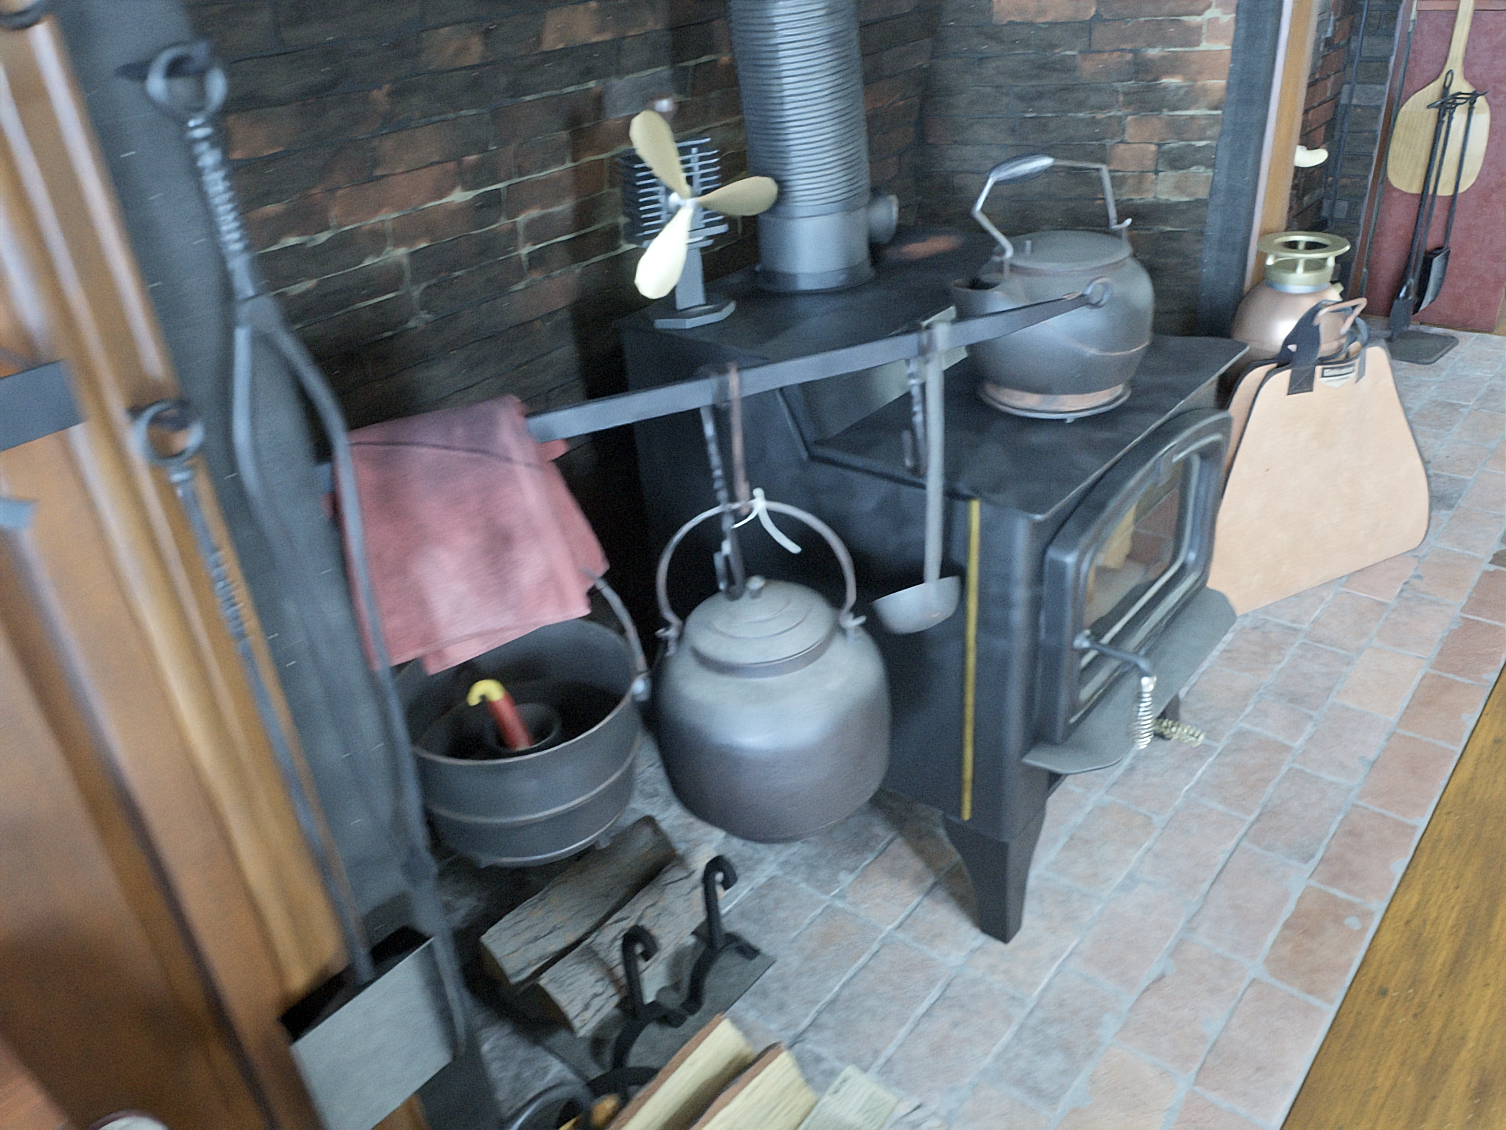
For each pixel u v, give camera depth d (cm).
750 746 117.0
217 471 80.1
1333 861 172.4
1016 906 162.4
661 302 160.6
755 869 179.3
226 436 79.8
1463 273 344.8
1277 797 184.9
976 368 150.2
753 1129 99.9
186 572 77.3
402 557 101.2
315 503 86.6
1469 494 263.7
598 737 110.6
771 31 146.6
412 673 120.1
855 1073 104.8
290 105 130.9
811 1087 146.3
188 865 83.8
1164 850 176.8
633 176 149.3
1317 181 338.8
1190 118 218.1
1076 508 140.8
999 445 142.7
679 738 120.9
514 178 161.7
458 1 141.0
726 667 119.1
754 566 163.1
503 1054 153.9
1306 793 185.2
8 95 62.3
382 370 157.0
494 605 106.2
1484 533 248.8
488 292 166.8
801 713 117.2
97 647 74.5
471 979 164.2
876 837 183.6
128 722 77.5
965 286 144.8
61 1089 83.7
